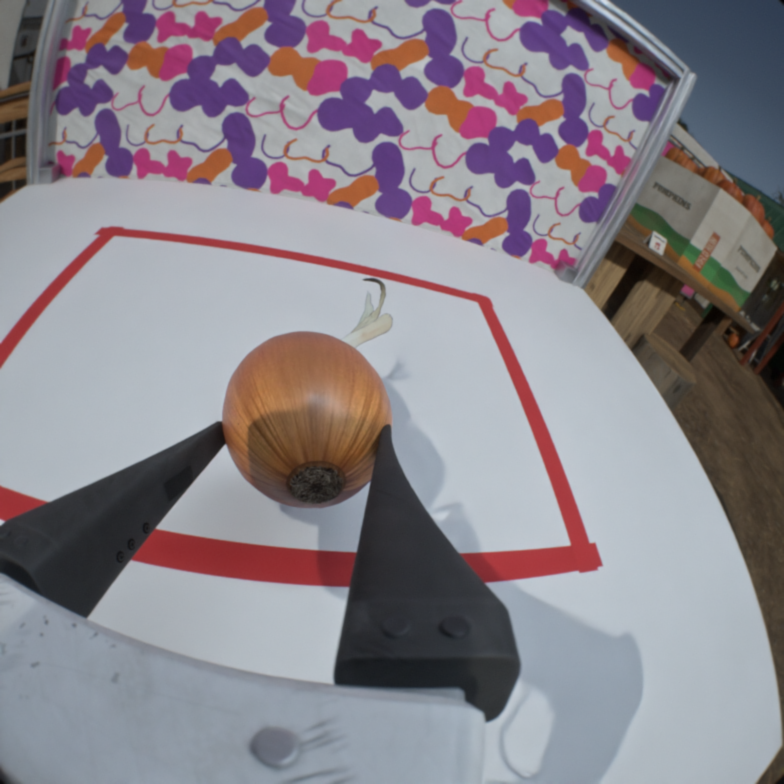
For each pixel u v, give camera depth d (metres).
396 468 0.114
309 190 0.675
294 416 0.133
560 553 0.307
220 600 0.204
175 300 0.379
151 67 0.431
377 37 0.471
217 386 0.321
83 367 0.280
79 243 0.397
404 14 0.440
